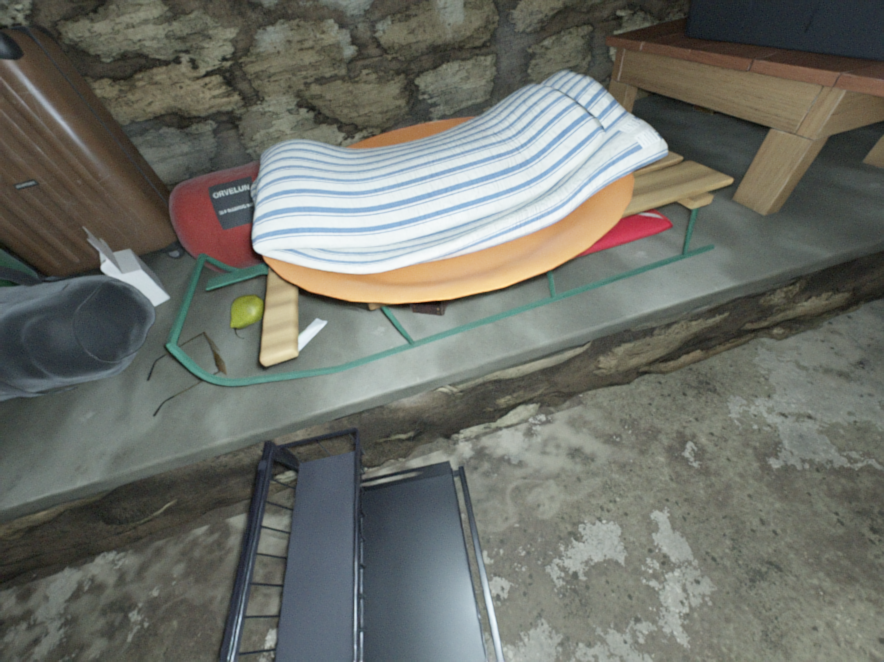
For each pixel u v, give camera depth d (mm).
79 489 555
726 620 539
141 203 884
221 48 947
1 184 761
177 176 1137
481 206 531
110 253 845
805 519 610
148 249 954
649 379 839
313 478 525
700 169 623
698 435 733
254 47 969
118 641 639
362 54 1050
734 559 587
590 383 802
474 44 1106
